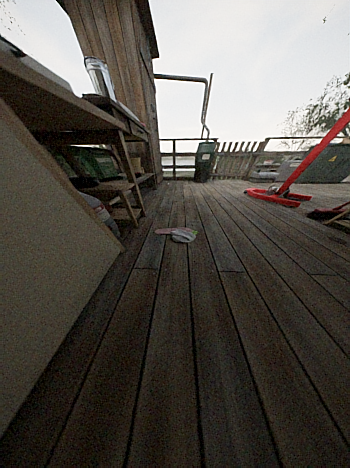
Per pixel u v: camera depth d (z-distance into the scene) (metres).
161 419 0.226
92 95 0.567
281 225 0.865
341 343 0.316
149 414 0.231
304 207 1.169
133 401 0.243
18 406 0.191
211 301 0.410
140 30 0.941
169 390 0.254
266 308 0.391
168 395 0.249
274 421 0.224
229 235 0.757
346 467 0.190
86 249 0.322
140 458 0.197
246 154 2.116
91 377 0.270
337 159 1.829
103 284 0.469
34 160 0.199
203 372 0.275
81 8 0.802
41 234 0.214
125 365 0.285
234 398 0.245
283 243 0.683
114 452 0.201
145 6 0.882
